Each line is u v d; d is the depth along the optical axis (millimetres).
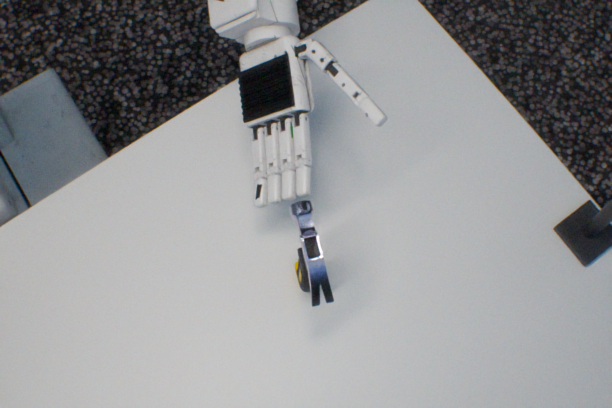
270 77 841
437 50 1028
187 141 973
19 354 876
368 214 946
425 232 940
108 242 925
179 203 944
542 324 904
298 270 863
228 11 827
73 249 921
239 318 898
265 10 824
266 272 918
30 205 1384
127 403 861
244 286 911
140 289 907
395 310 906
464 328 901
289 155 831
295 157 824
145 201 944
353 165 967
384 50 1025
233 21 832
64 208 938
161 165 961
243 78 868
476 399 873
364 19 1041
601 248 926
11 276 907
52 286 905
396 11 1047
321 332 895
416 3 1052
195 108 989
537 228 945
